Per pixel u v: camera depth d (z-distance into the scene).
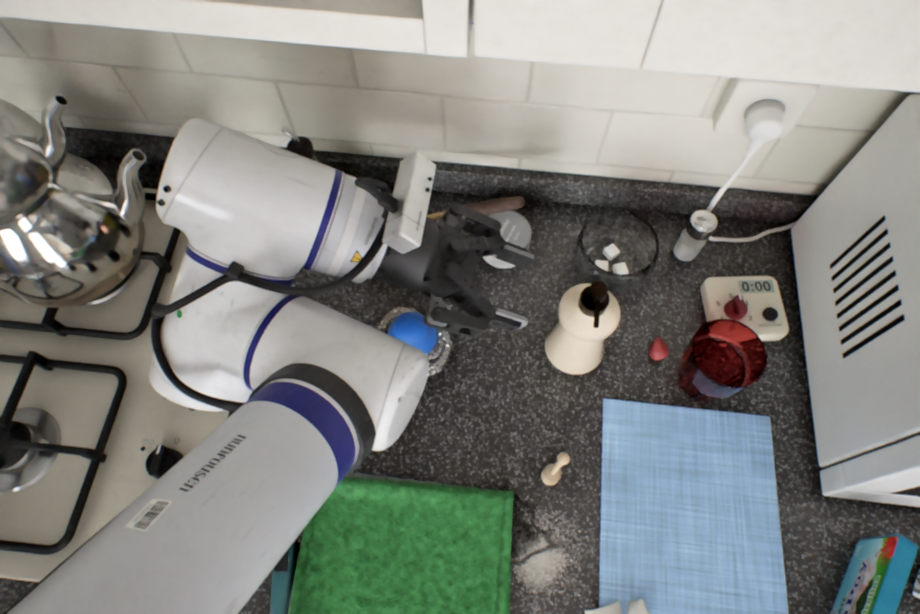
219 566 0.379
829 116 0.724
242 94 0.800
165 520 0.379
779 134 0.684
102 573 0.346
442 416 0.778
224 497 0.403
